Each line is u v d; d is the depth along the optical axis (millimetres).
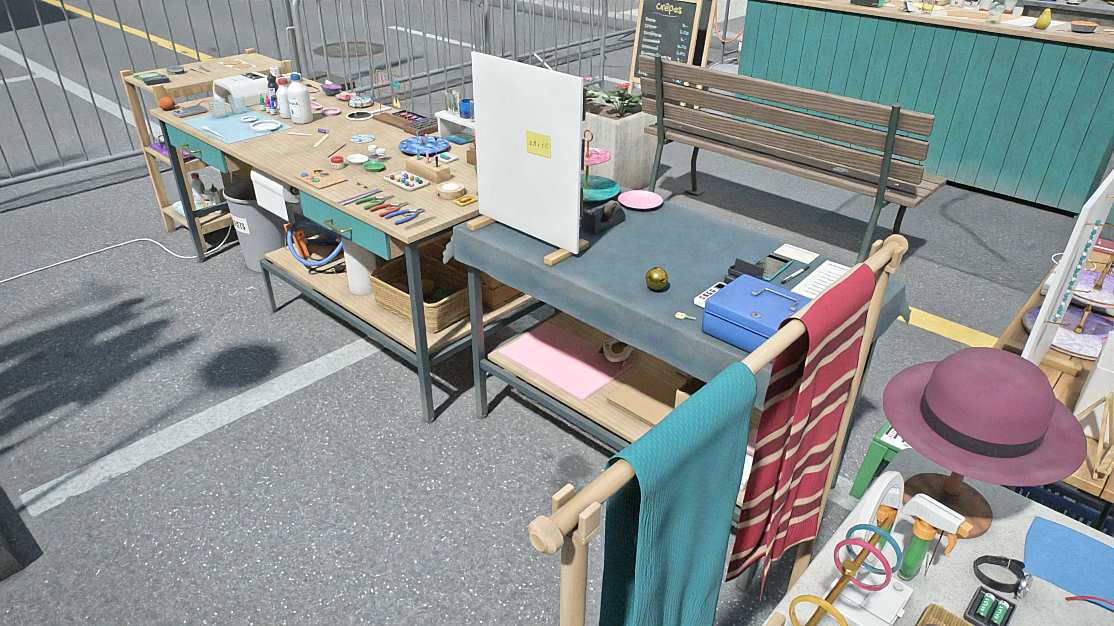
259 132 2996
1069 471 1134
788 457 1059
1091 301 1714
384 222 2301
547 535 645
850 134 3217
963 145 4368
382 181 2579
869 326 1173
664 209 2398
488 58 2026
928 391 1237
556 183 2034
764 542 1282
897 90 4499
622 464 721
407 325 2673
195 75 3498
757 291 1780
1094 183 4110
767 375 1671
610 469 716
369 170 2648
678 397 2021
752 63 5065
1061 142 4031
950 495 1323
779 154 3687
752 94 3437
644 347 1902
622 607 923
